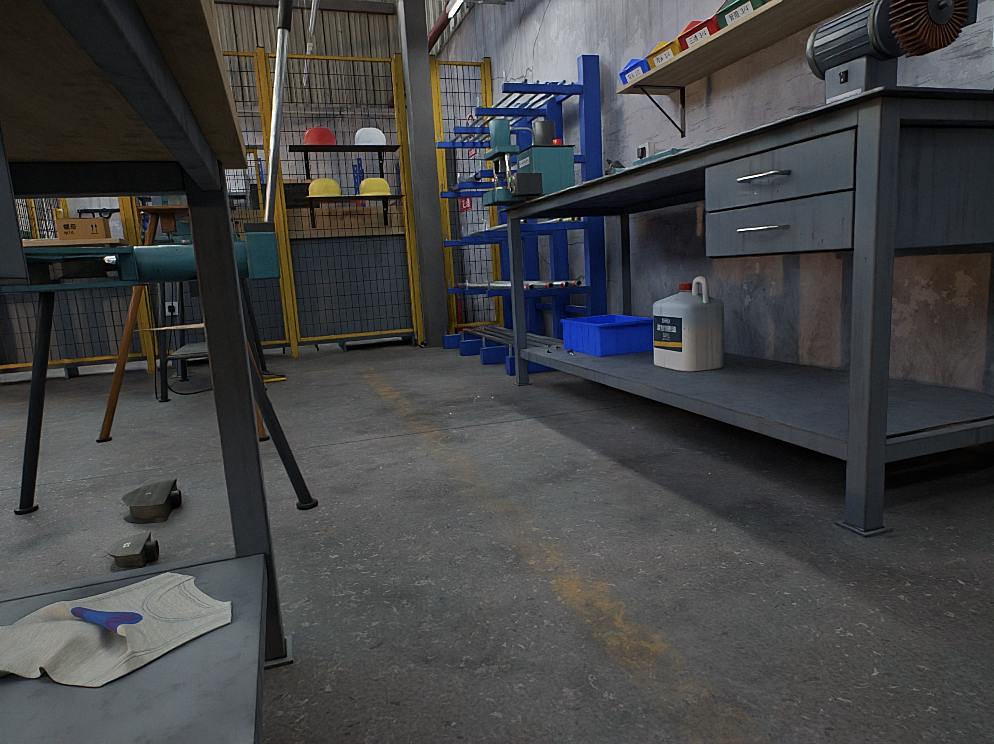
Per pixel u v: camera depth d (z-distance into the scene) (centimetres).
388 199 461.2
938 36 120.6
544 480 170.3
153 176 82.5
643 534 133.1
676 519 139.6
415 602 111.3
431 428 234.8
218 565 90.1
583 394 278.5
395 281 499.1
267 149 448.4
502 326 522.6
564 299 393.7
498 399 279.2
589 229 341.2
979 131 128.6
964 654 88.2
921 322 182.0
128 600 81.1
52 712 60.5
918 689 81.9
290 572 125.8
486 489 166.1
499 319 521.1
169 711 59.6
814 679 85.0
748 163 146.3
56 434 264.3
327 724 82.2
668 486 160.1
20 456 231.3
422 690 87.7
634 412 239.9
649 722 79.0
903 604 101.3
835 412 152.5
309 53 638.4
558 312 393.6
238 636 71.6
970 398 157.8
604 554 125.1
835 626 96.6
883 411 123.6
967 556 115.4
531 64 418.2
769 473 164.9
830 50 136.7
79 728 58.1
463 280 629.8
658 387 195.0
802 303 222.8
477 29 510.1
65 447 240.7
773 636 95.0
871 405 122.4
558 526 139.8
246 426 90.0
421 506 156.9
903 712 78.0
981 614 97.3
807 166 130.4
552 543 131.5
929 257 177.6
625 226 315.2
